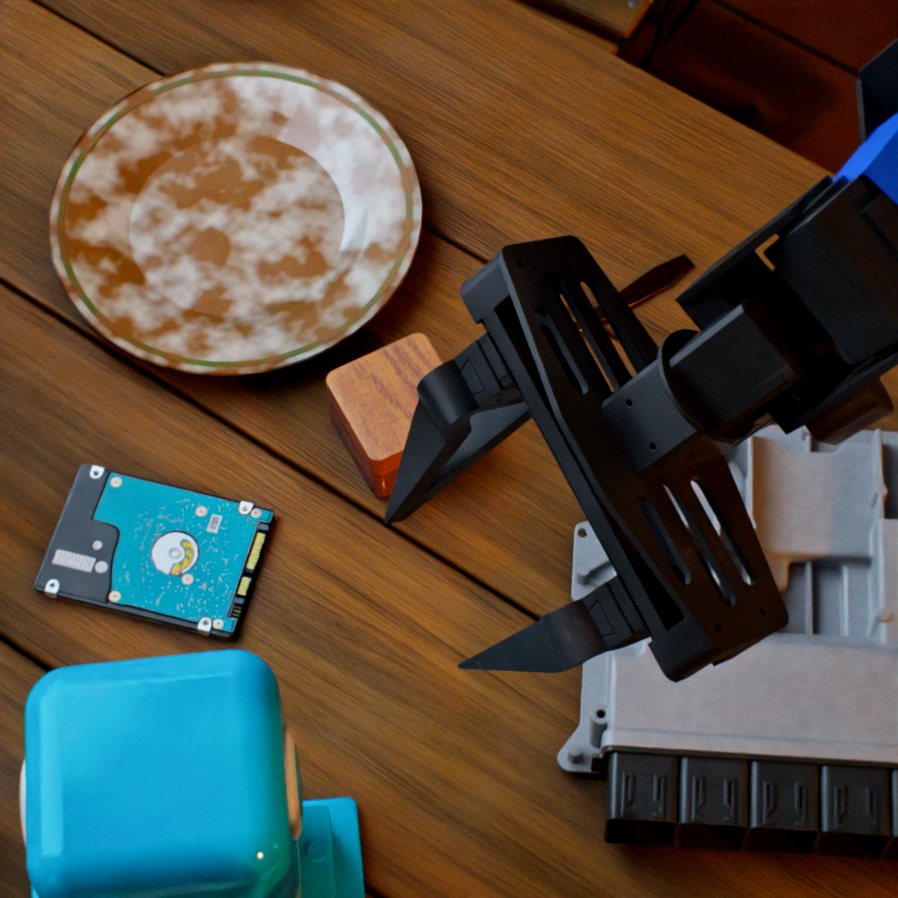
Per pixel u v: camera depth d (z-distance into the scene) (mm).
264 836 817
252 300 1115
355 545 1058
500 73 1194
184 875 814
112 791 823
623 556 703
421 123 1178
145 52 1201
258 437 1087
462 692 1021
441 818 992
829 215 628
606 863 982
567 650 713
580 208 1151
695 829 981
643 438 698
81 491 1064
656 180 1159
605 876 979
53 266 1135
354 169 1148
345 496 1073
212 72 1172
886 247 632
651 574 706
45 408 1095
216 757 829
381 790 998
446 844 986
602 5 1599
